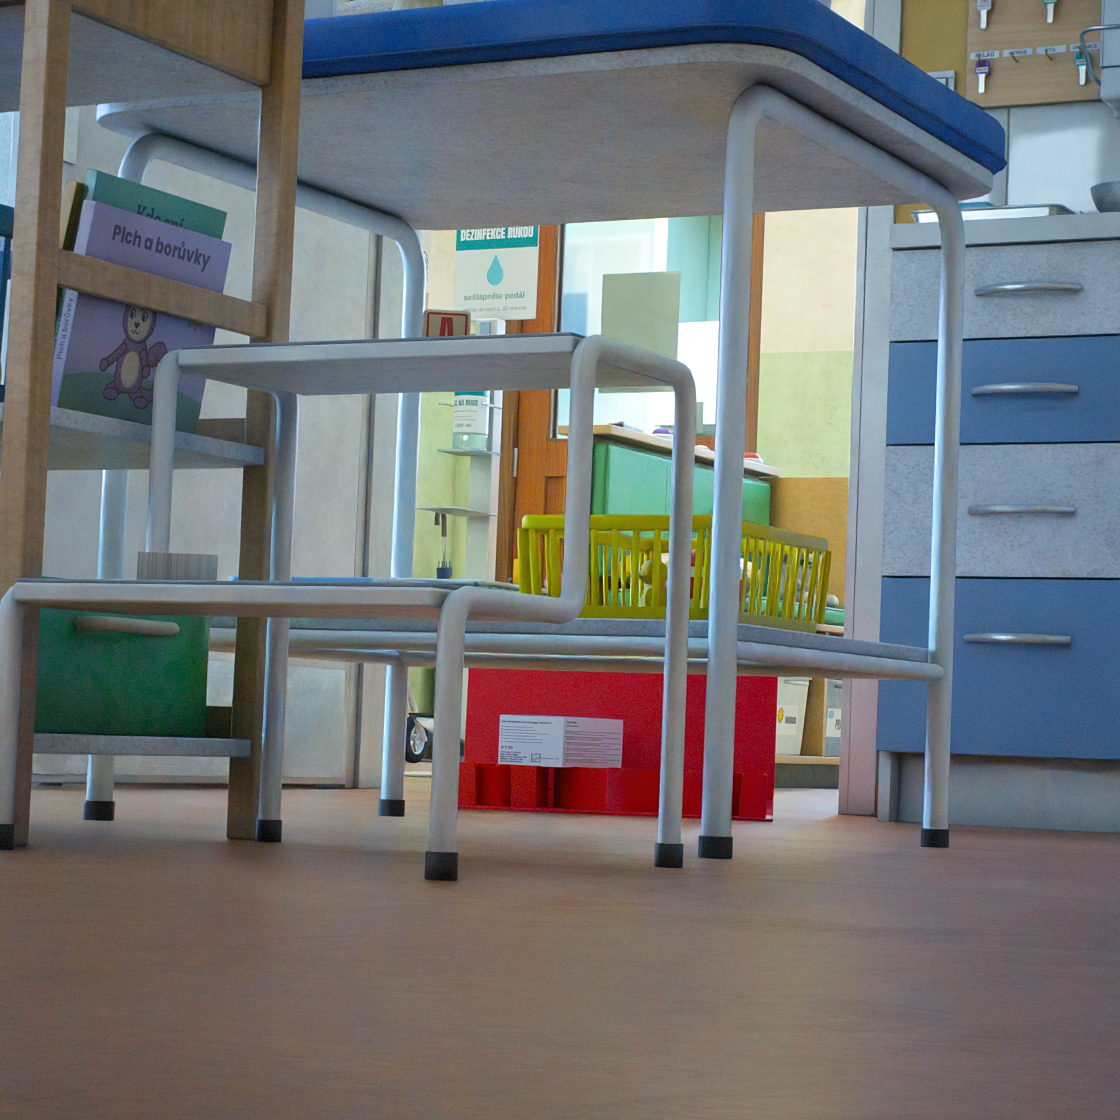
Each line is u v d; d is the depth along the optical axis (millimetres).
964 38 4300
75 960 1196
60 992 1056
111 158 4082
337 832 2751
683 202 3179
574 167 3007
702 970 1274
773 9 2510
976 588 3908
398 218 3331
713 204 3183
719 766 2498
